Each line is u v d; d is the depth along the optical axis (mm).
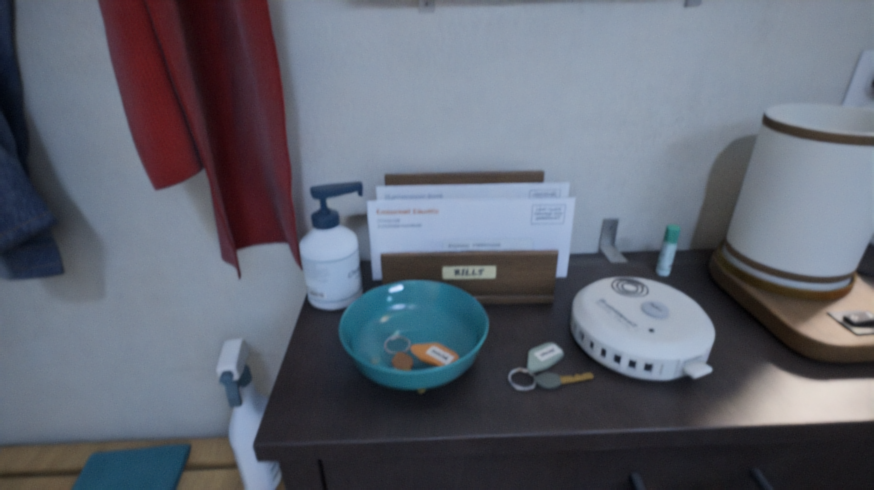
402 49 538
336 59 541
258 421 656
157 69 424
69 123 565
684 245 668
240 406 616
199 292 681
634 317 450
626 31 536
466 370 420
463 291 490
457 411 405
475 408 407
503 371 447
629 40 541
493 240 557
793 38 545
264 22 442
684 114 582
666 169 615
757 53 551
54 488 715
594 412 401
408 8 519
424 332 493
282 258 659
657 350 417
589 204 634
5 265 532
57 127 567
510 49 541
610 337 434
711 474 432
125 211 619
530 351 464
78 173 594
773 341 477
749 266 522
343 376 446
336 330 509
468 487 430
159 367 743
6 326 698
